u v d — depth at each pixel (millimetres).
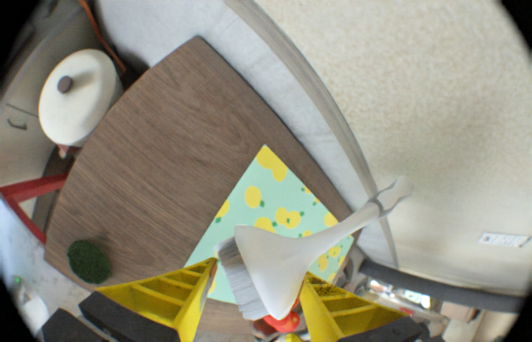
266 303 79
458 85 79
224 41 199
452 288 422
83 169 130
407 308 2216
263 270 88
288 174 317
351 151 269
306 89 213
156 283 61
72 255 103
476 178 122
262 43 179
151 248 188
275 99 267
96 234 139
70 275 99
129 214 171
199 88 215
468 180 136
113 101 295
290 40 157
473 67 54
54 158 425
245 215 271
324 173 392
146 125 179
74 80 183
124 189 167
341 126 235
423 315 1827
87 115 234
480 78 54
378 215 123
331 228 112
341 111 214
